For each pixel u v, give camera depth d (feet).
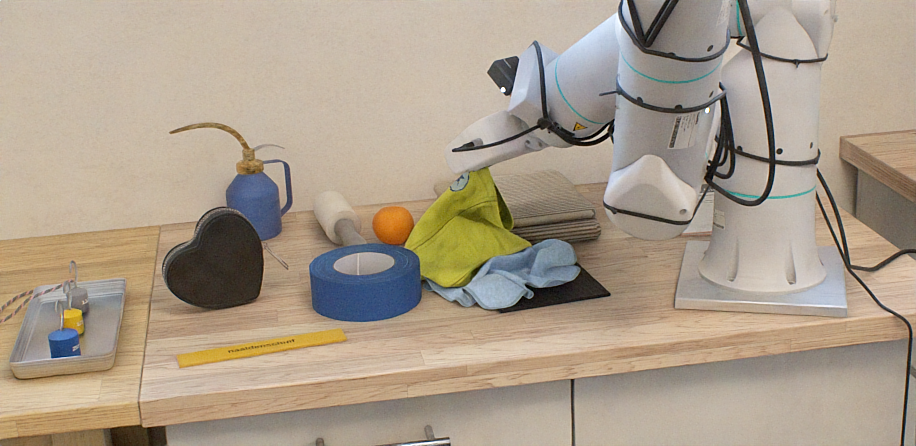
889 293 5.306
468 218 5.853
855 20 6.818
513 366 4.919
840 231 5.410
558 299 5.384
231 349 5.072
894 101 6.998
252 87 6.427
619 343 4.986
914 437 5.433
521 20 6.536
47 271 6.008
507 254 5.601
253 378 4.850
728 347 5.041
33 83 6.252
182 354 5.048
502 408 5.079
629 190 4.612
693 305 5.241
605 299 5.394
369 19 6.413
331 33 6.405
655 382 5.151
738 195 5.211
